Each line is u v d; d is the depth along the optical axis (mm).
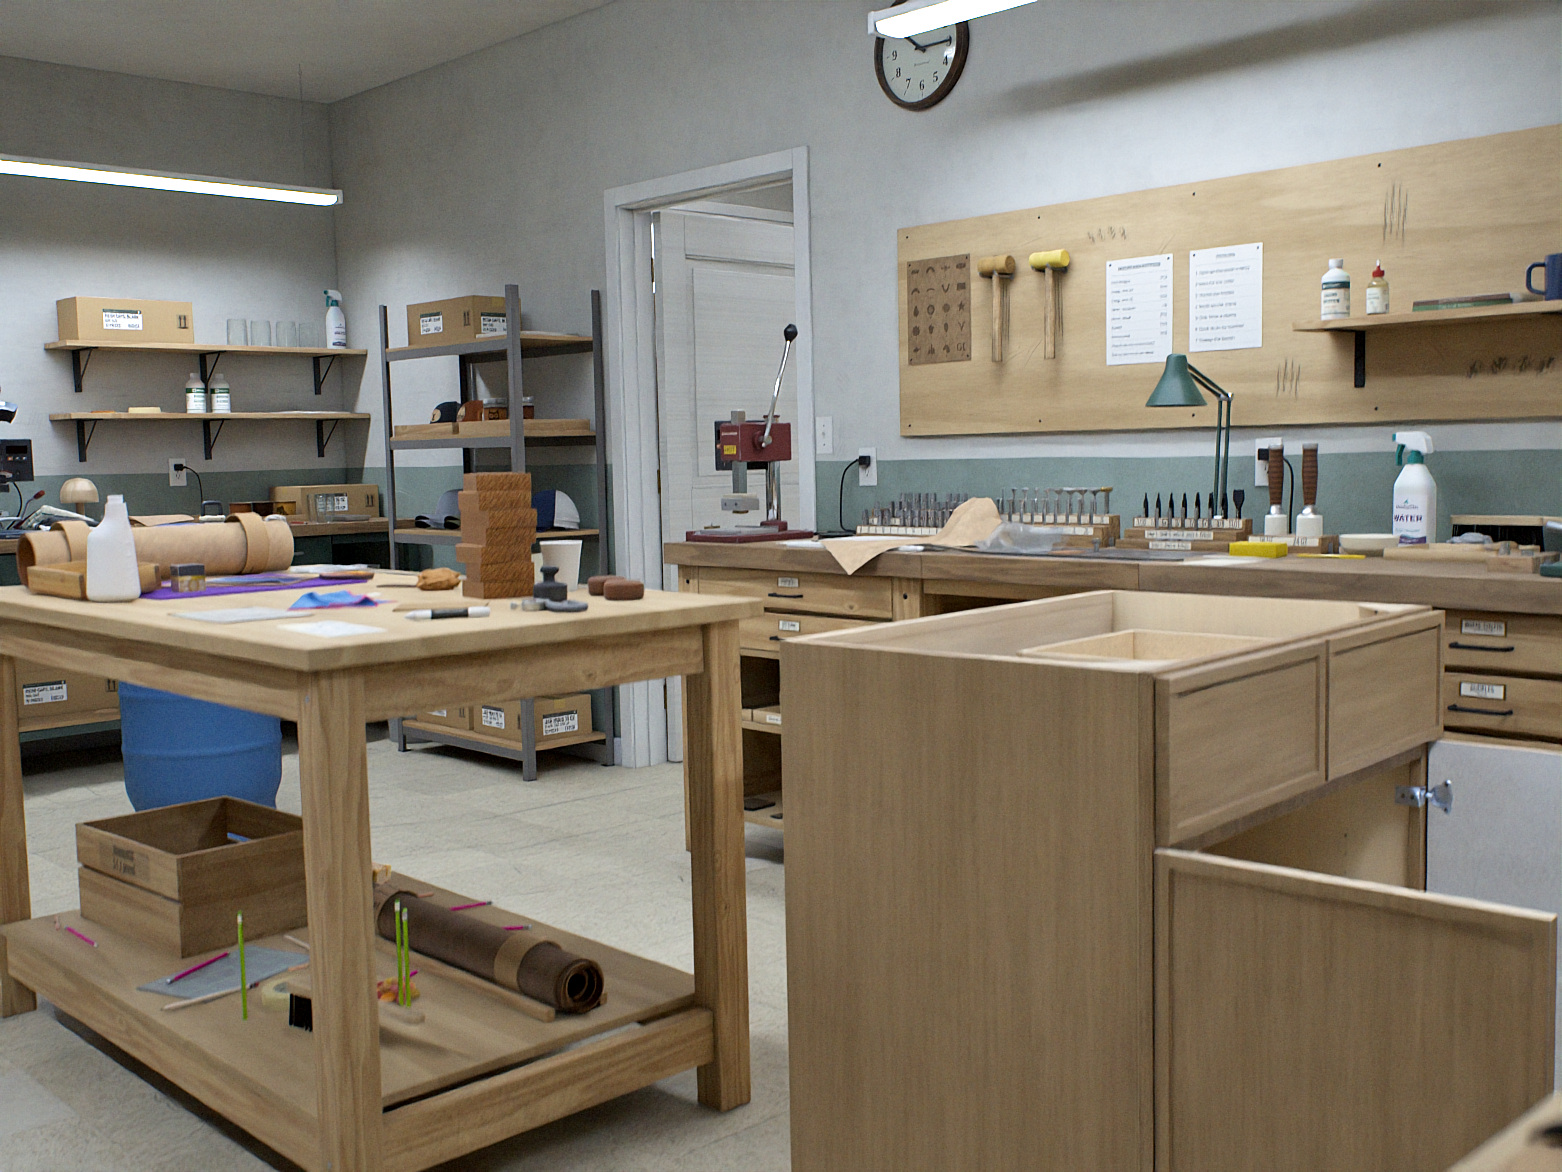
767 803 4491
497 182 6170
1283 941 1826
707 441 5934
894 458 4775
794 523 6280
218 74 6495
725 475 6014
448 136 6393
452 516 5972
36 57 6175
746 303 6045
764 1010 3272
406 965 2700
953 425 4573
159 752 4720
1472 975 1685
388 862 4543
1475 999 1685
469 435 5734
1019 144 4350
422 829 4937
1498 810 2522
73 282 6352
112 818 3400
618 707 5870
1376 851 2665
